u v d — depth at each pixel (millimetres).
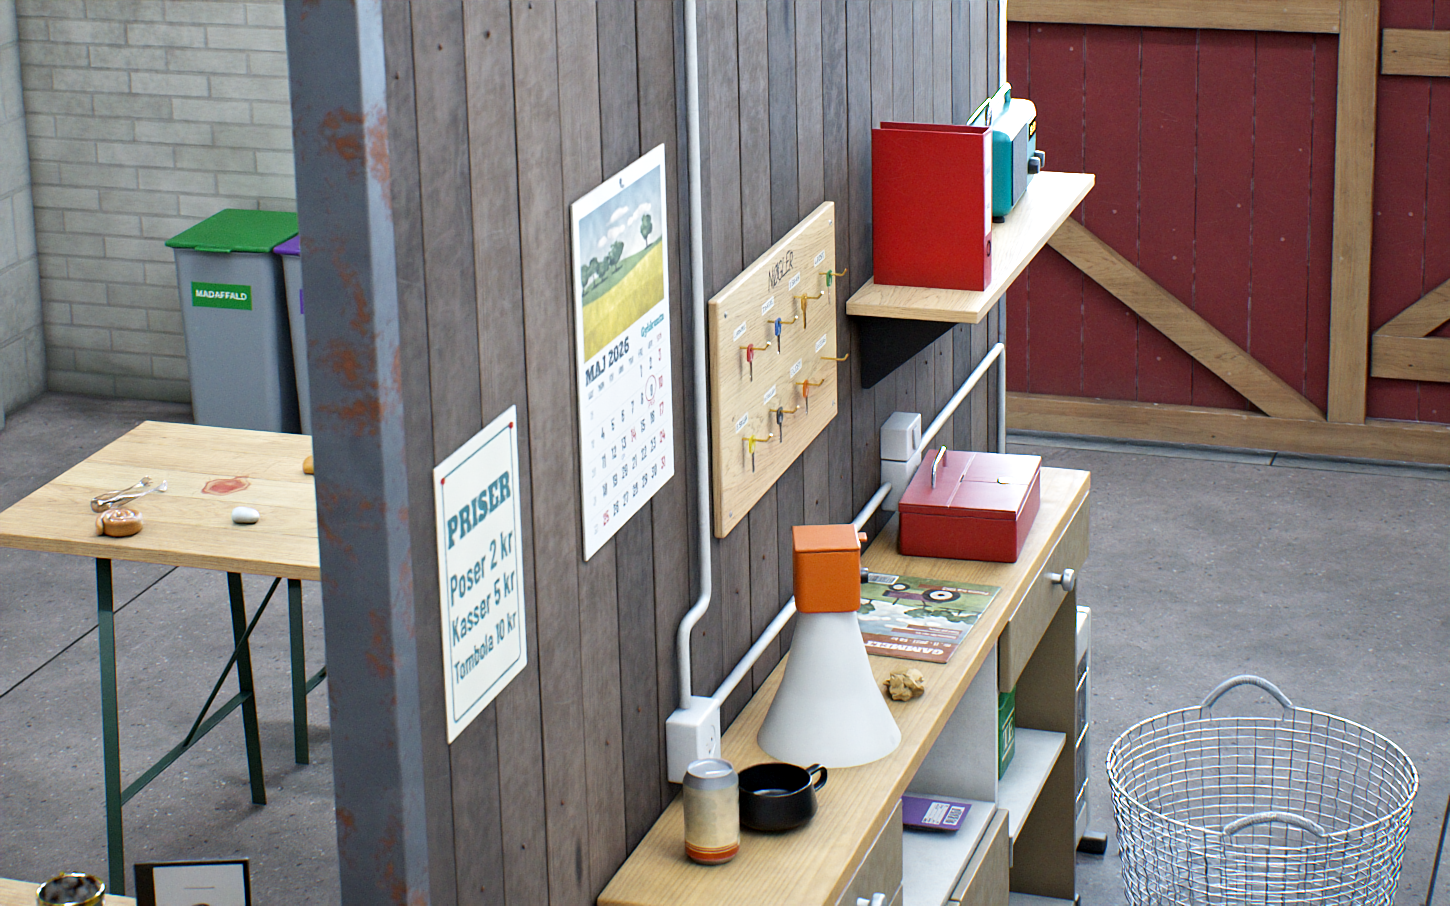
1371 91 7144
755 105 3884
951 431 5035
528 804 3260
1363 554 6817
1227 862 5379
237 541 4973
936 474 4596
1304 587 6634
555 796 3336
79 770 5887
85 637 6547
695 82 3588
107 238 8079
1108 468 7426
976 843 4294
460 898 3090
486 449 3074
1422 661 6223
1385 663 6218
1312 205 7308
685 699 3703
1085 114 7439
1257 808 5585
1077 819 5368
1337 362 7342
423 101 2879
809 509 4238
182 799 5748
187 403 8129
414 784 2947
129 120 7961
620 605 3506
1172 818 5554
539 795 3291
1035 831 5028
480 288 3044
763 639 4009
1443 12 7084
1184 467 7417
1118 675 6196
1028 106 4892
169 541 4981
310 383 2833
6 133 7981
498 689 3145
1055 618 4916
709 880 3507
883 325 4425
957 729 4390
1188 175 7392
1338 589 6618
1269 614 6490
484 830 3141
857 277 4406
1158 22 7273
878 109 4461
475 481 3051
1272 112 7282
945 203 4365
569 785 3377
